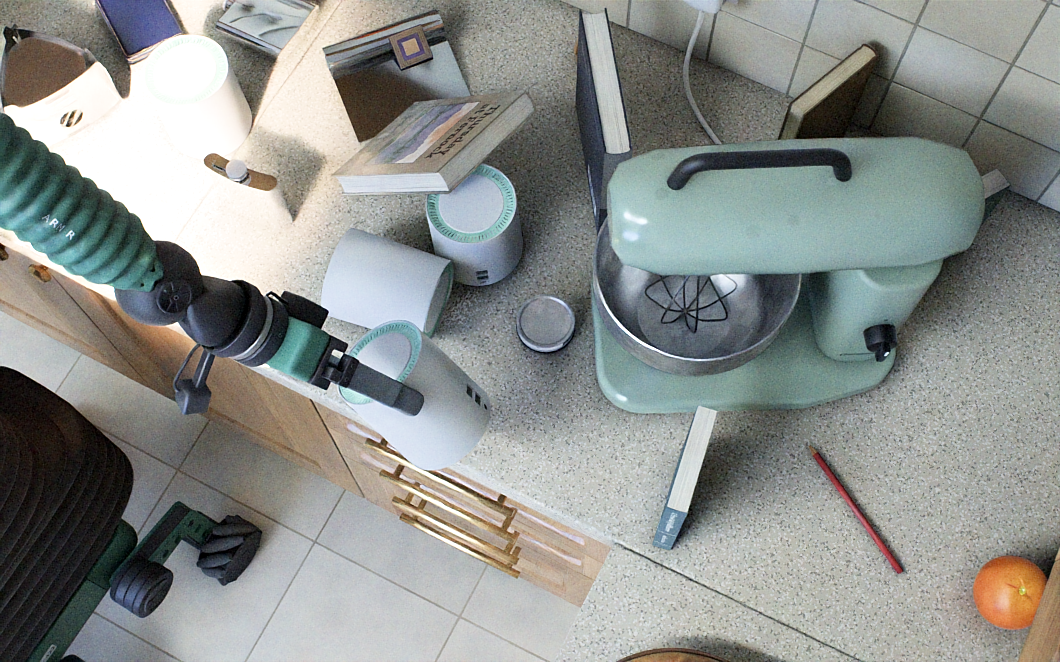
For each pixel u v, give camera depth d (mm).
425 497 1633
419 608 2230
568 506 1370
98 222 934
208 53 1446
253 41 1565
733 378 1382
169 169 1526
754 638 1316
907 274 1203
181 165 1528
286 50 1571
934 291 1464
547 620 2222
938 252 1132
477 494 1486
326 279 1366
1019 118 1388
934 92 1420
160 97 1425
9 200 885
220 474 2321
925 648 1311
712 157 1063
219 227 1496
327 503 2301
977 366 1429
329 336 1087
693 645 1314
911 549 1351
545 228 1494
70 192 913
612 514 1366
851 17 1376
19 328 2430
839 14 1381
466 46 1590
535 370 1428
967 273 1473
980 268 1475
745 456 1390
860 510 1367
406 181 1371
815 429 1402
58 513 1737
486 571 2255
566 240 1489
